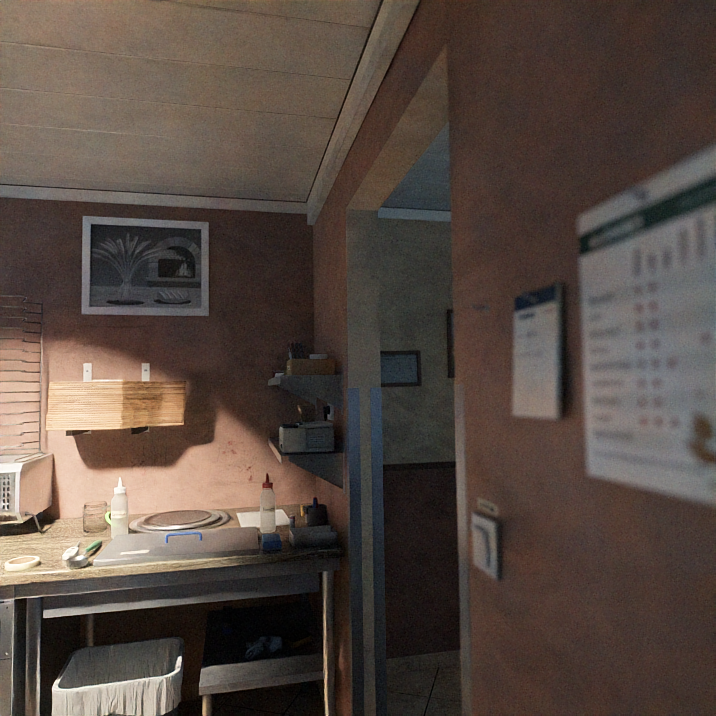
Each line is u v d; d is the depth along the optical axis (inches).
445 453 115.24
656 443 20.58
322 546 78.25
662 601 20.56
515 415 29.78
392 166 64.04
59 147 84.16
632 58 22.01
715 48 18.21
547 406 26.77
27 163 89.83
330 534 79.08
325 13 55.15
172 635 101.63
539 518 28.86
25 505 85.79
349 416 77.17
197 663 102.29
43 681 79.13
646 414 21.08
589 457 24.48
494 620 33.92
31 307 99.61
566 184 26.41
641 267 21.31
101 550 77.99
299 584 77.63
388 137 56.86
